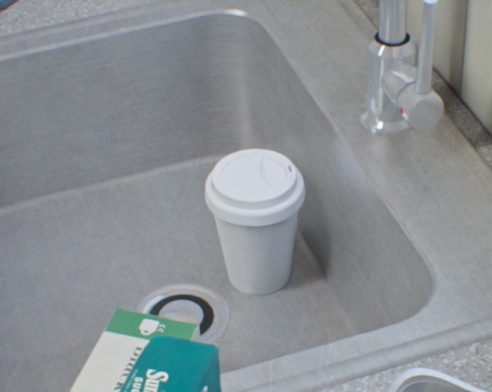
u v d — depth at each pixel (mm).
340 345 884
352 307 1129
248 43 1241
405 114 1003
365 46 1172
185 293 1175
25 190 1271
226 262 1163
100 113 1250
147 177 1308
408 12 1169
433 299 917
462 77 1090
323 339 1126
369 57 1036
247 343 1125
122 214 1264
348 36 1186
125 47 1217
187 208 1268
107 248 1225
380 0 1005
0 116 1211
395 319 1034
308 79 1133
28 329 1144
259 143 1297
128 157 1292
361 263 1084
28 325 1148
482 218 983
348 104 1102
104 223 1254
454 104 1103
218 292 1175
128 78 1238
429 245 961
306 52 1167
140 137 1283
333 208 1125
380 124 1067
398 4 999
